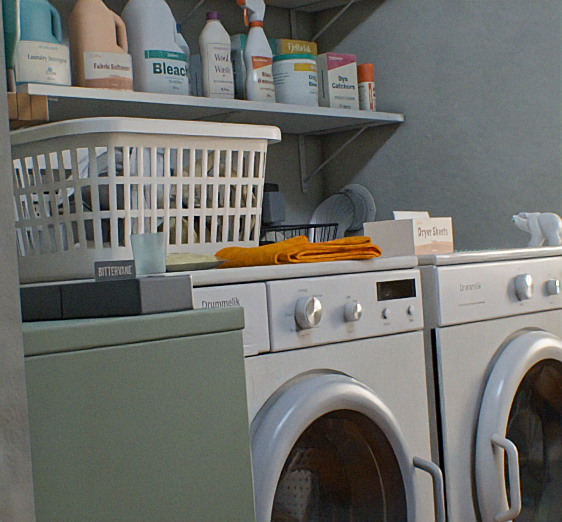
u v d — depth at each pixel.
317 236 3.492
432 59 3.452
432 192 3.470
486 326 2.570
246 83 3.144
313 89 3.265
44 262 2.291
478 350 2.541
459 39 3.394
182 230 2.374
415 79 3.490
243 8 3.149
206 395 1.009
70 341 0.903
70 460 0.897
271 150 3.535
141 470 0.950
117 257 2.231
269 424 2.009
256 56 3.138
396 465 2.252
